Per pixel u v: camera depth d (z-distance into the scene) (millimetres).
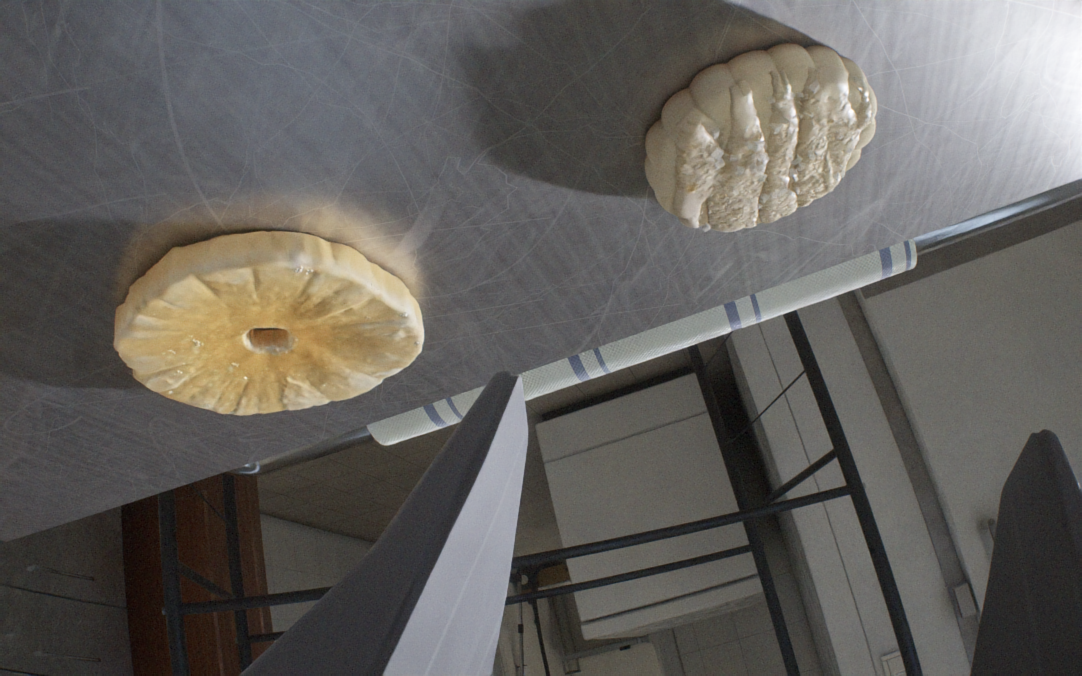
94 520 1617
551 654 6402
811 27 125
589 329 216
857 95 132
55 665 1309
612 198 161
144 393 191
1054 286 1639
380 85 118
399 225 153
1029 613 66
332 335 172
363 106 121
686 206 154
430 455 3019
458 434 79
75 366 170
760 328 1931
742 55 127
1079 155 184
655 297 207
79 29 90
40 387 174
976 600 1460
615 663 6592
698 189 149
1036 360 1595
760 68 125
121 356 155
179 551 1808
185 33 98
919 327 1724
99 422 200
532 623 6235
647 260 188
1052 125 167
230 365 174
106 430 205
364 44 109
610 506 2616
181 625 1020
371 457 2896
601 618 2494
